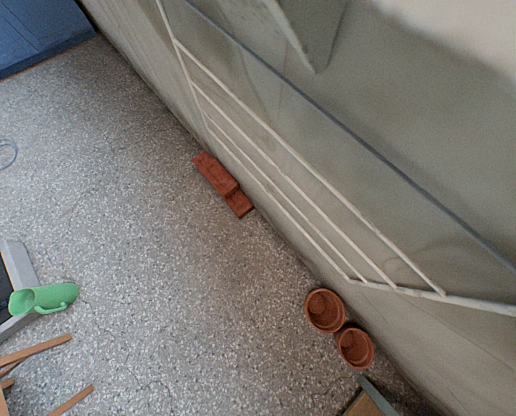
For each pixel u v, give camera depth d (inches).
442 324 11.78
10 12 44.91
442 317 11.31
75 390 29.49
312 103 7.89
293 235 28.04
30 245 37.06
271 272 34.88
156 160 43.18
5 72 52.24
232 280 34.52
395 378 29.51
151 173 42.08
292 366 30.17
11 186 41.43
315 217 17.06
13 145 45.02
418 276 10.65
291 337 31.47
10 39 47.79
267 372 29.94
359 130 7.68
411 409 28.26
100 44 56.93
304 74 8.08
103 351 31.15
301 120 10.14
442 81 4.82
